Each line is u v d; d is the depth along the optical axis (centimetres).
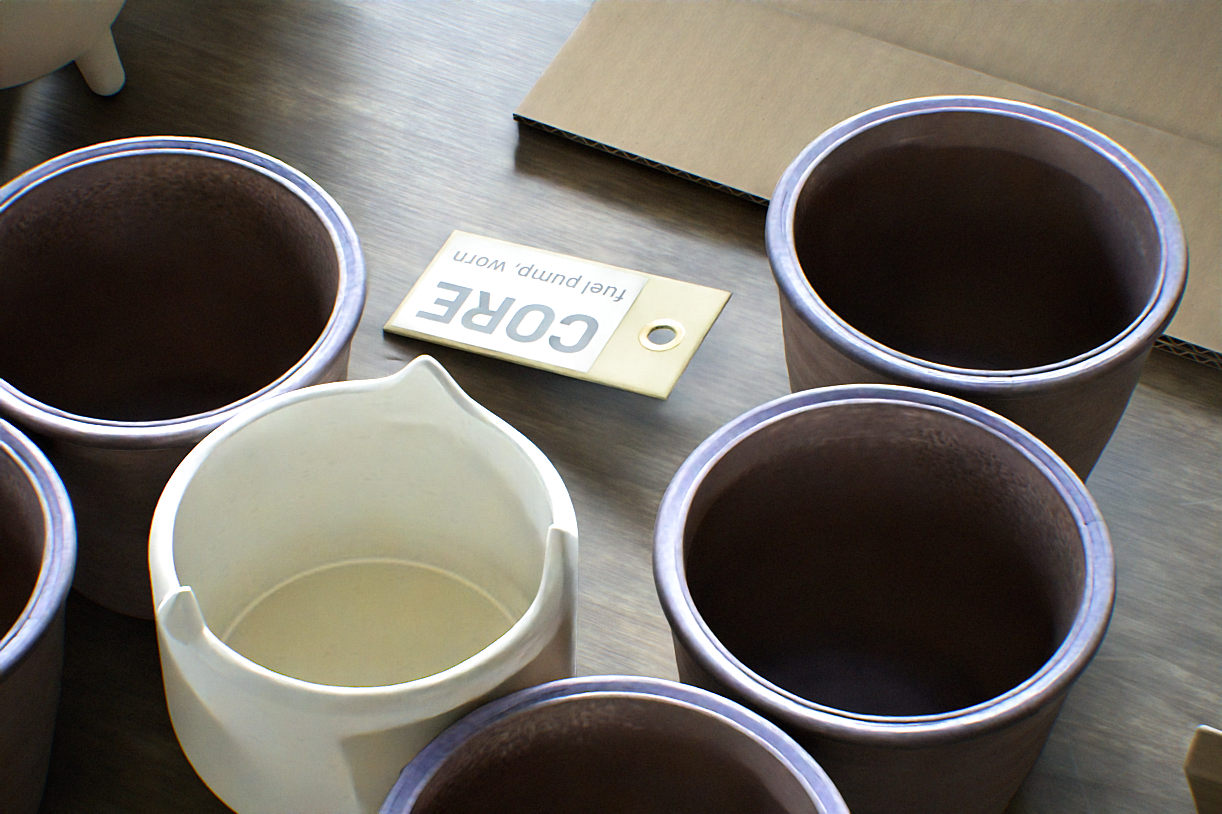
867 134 90.2
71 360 92.2
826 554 86.3
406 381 81.2
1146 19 107.9
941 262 94.4
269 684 75.2
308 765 76.7
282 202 88.5
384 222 101.5
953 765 77.3
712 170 102.4
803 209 89.0
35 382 91.0
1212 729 53.7
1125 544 92.8
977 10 108.1
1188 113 104.7
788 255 86.6
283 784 77.7
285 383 82.9
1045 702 76.3
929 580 86.4
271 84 106.0
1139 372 87.2
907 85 105.4
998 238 93.4
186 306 92.6
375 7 108.8
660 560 79.0
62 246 89.7
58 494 80.1
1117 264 90.4
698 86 105.2
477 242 100.5
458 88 106.0
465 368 97.2
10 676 76.5
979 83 105.5
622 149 103.0
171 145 89.1
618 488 93.9
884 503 85.2
